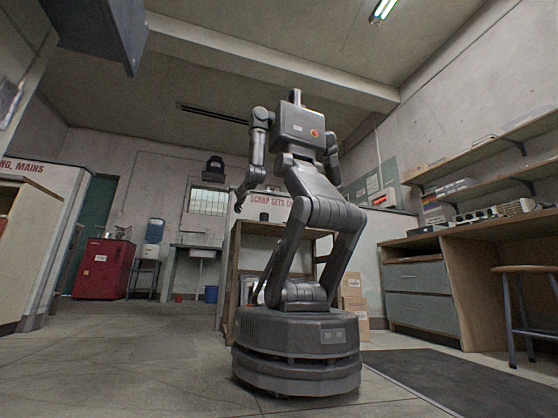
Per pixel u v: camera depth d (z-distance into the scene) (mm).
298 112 1173
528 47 1669
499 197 1725
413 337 1668
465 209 1947
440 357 1207
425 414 657
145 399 666
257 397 708
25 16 269
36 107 3189
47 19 300
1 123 253
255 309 883
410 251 2133
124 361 948
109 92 3192
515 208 1502
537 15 1642
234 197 1898
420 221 2352
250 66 2437
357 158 3566
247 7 2119
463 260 1532
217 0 2077
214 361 997
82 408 608
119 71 2853
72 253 2003
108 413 591
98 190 3908
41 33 294
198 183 4248
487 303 1476
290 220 821
